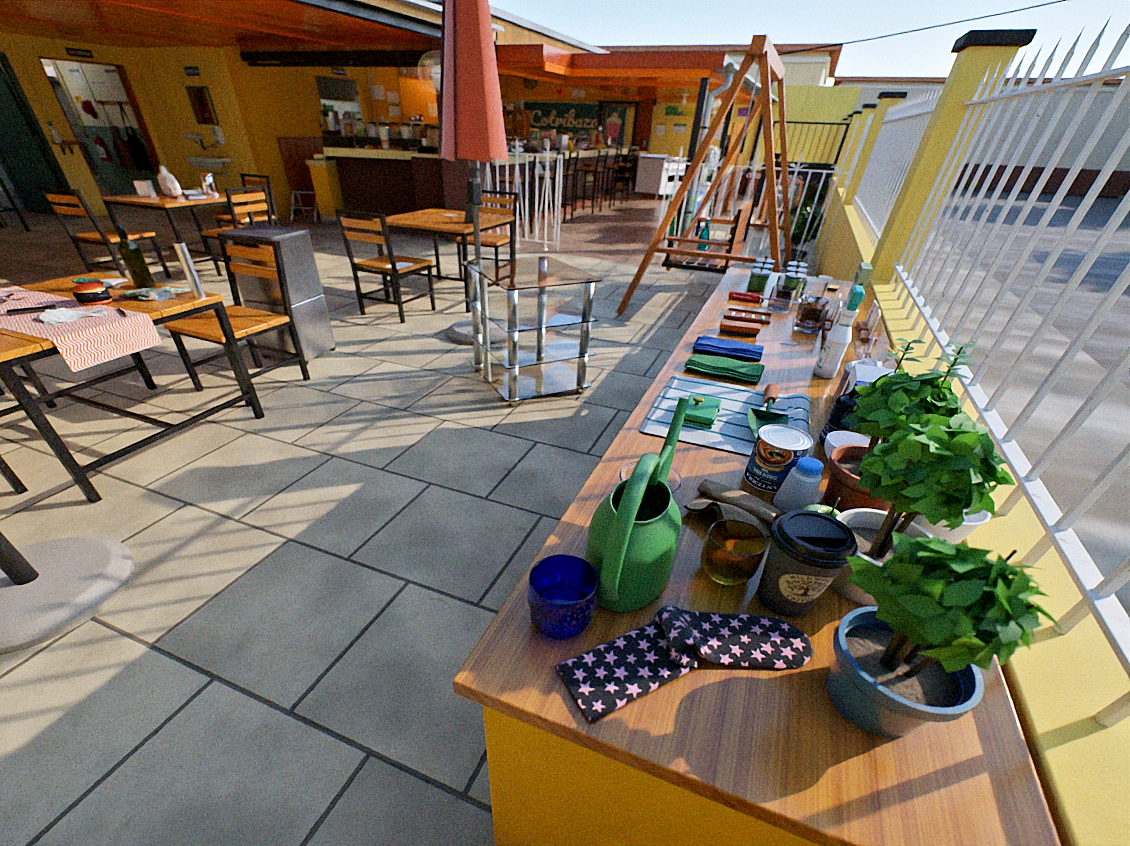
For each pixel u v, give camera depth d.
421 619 1.584
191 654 1.456
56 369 3.003
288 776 1.196
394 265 3.601
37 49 6.286
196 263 4.666
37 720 1.286
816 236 5.539
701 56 5.391
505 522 1.982
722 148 7.763
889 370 1.104
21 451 2.281
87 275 2.403
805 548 0.609
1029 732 0.574
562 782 0.672
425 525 1.952
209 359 2.814
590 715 0.560
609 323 4.034
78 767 1.197
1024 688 0.613
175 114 7.318
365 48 5.967
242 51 6.542
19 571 1.527
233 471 2.206
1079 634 0.684
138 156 7.903
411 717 1.323
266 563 1.760
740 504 0.857
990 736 0.562
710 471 0.983
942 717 0.490
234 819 1.119
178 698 1.346
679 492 0.922
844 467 0.888
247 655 1.459
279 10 4.110
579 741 0.562
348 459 2.312
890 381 0.768
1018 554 0.813
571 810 0.717
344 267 5.263
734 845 0.588
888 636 0.591
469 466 2.296
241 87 6.699
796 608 0.677
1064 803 0.508
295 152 7.584
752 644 0.645
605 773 0.607
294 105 7.423
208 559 1.767
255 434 2.466
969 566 0.443
